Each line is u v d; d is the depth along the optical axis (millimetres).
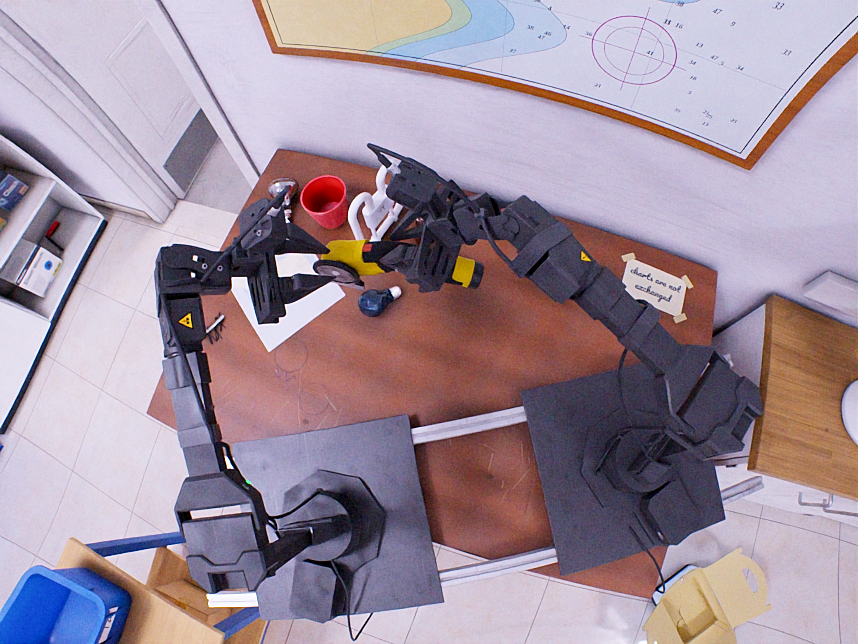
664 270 1020
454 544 848
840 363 920
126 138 1722
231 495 427
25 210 1697
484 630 1537
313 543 634
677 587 1426
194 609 1231
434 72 762
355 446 883
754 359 1015
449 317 1001
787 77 492
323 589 744
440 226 526
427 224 533
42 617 936
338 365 975
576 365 956
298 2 668
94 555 1036
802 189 676
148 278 2087
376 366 972
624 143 791
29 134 1609
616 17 530
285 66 874
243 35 801
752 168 696
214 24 781
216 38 822
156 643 957
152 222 2201
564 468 853
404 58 748
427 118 922
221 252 494
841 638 1424
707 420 448
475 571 802
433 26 660
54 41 1225
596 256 1036
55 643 955
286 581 797
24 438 1827
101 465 1780
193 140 2144
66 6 1231
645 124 701
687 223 926
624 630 1499
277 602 782
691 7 466
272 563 429
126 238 2180
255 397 958
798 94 506
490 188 1088
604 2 515
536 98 770
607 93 673
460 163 1035
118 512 1707
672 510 763
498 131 890
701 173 772
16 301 1986
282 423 938
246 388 965
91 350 1972
